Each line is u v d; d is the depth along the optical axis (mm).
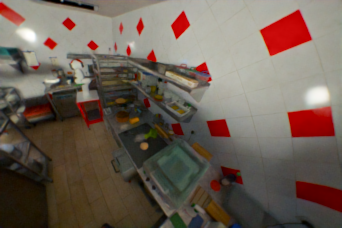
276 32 460
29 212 641
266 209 732
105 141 1905
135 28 1442
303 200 519
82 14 1641
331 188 418
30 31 1249
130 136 1180
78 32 1782
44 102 1800
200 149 1019
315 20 338
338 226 438
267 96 587
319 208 467
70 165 1372
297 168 531
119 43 2040
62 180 1169
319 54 362
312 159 465
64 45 1746
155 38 1187
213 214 644
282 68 494
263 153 682
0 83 1275
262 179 723
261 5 459
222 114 853
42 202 812
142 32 1343
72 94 1962
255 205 759
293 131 523
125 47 1872
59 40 1640
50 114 1828
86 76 2371
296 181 542
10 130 1442
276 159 623
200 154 971
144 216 1089
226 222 603
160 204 696
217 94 837
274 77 534
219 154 987
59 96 1803
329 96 373
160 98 1079
